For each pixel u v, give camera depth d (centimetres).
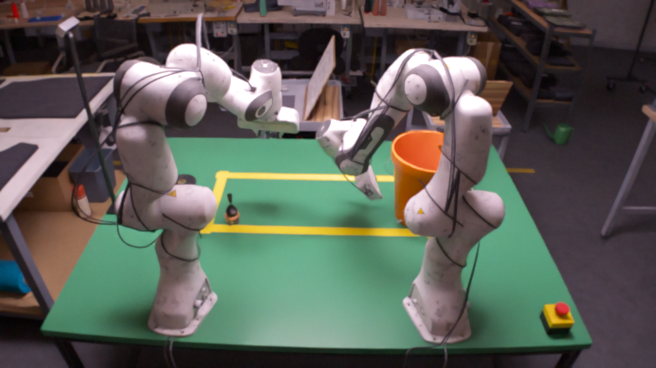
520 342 123.1
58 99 230.8
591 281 248.6
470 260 149.6
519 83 402.5
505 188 182.3
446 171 107.1
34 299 204.3
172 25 595.5
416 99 101.2
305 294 137.9
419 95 100.5
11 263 202.8
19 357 204.1
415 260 149.7
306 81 263.7
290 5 425.0
